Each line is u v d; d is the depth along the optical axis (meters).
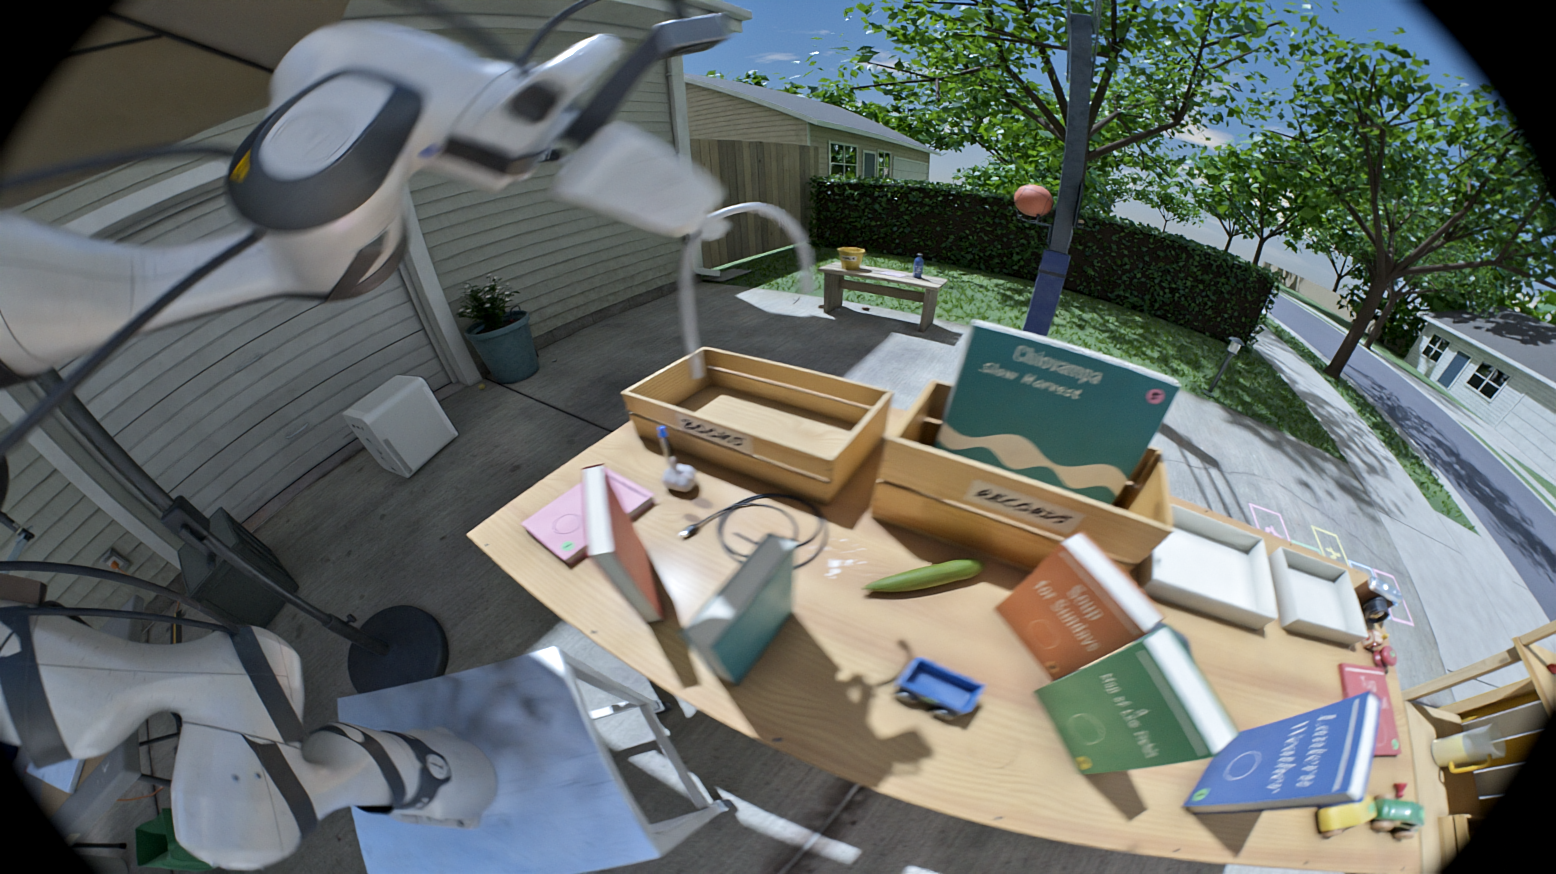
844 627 0.504
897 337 2.849
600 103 0.173
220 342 1.097
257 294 0.139
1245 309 2.836
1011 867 0.481
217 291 0.112
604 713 0.806
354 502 1.645
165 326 0.091
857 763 0.351
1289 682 0.262
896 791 0.316
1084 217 3.447
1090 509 0.421
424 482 1.771
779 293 3.712
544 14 1.250
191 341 0.928
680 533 0.630
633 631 0.504
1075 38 0.925
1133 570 0.515
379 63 0.078
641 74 0.164
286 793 0.094
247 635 0.161
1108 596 0.316
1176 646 0.232
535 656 0.517
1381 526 0.948
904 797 0.308
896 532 0.628
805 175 5.027
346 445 2.073
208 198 0.652
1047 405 0.538
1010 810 0.269
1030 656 0.436
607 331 3.156
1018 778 0.302
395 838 0.217
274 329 1.382
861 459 0.738
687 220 0.187
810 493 0.678
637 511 0.677
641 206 0.173
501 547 0.617
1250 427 1.896
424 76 0.099
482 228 2.112
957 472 0.503
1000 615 0.491
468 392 2.505
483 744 0.385
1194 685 0.196
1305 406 2.124
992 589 0.529
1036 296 2.252
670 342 2.890
